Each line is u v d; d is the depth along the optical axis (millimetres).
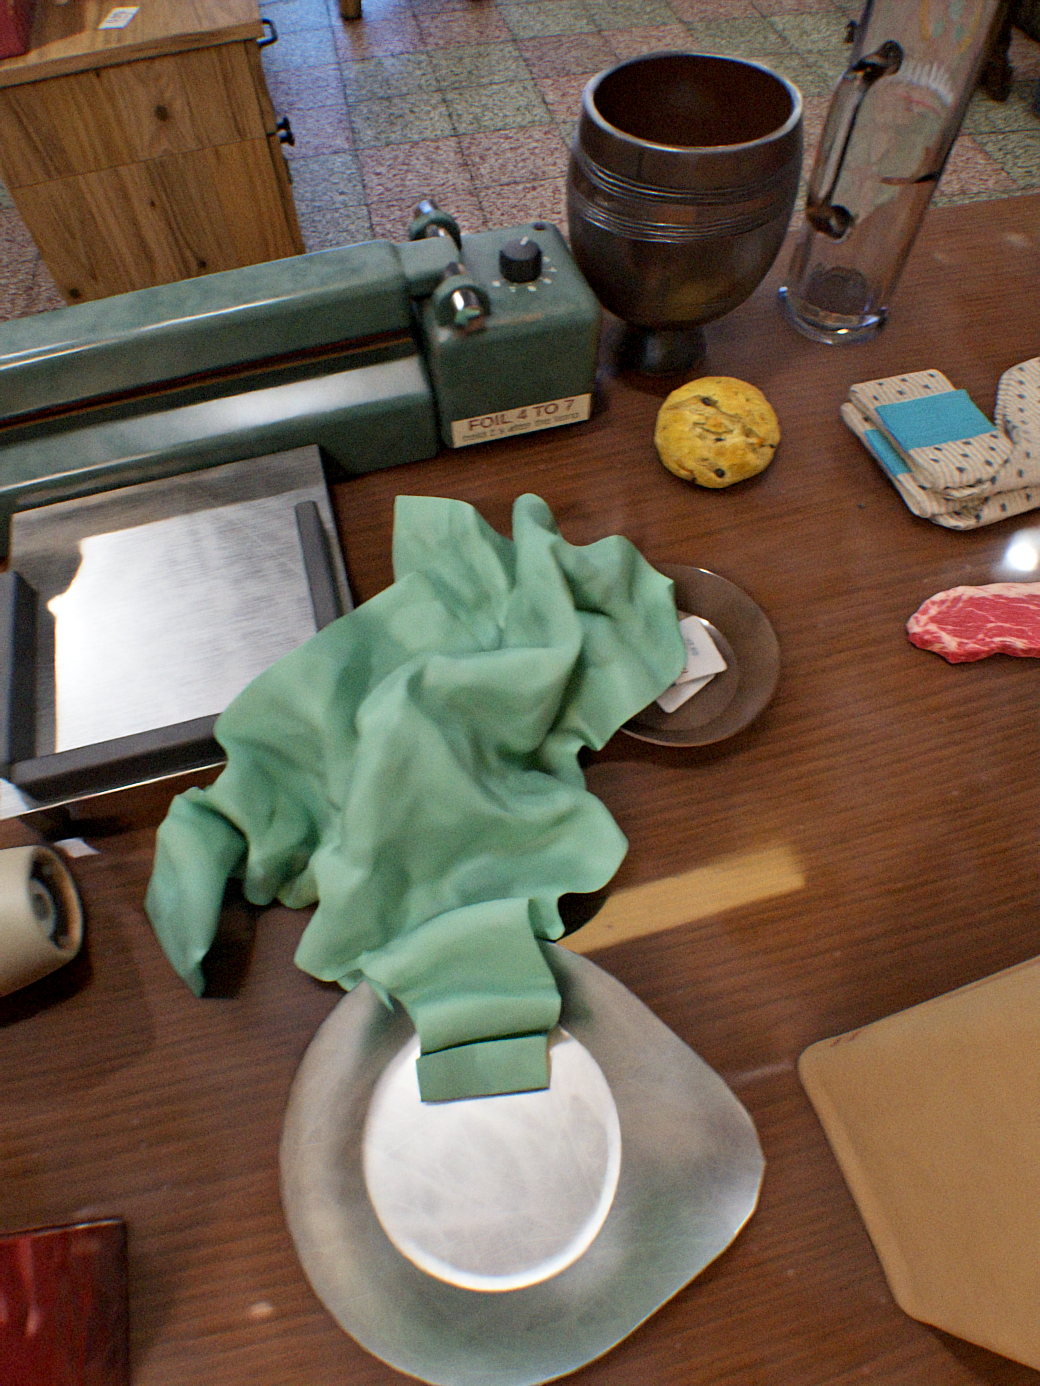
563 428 512
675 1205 283
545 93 2516
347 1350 283
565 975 318
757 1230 299
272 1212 307
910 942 351
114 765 343
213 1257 299
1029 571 449
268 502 438
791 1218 301
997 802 382
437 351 430
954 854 370
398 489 491
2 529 450
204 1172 314
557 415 487
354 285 413
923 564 453
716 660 411
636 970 349
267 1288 294
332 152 2368
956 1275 236
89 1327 262
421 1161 312
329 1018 301
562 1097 323
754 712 386
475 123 2429
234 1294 293
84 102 1289
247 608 404
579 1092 323
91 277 1540
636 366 530
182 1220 305
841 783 389
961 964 345
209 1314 289
